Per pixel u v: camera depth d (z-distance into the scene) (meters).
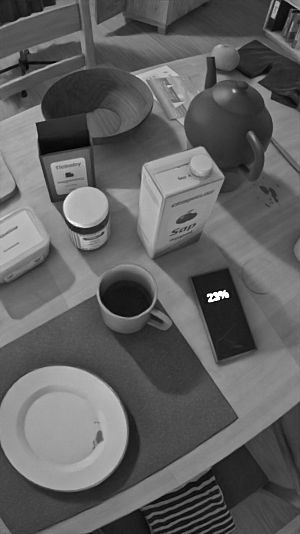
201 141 0.564
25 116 0.739
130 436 0.509
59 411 0.512
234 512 1.087
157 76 0.810
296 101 0.796
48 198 0.658
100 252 0.623
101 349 0.558
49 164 0.554
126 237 0.637
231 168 0.622
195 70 0.835
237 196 0.686
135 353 0.559
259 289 0.616
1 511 0.442
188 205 0.495
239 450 0.775
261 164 0.517
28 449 0.481
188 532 0.654
